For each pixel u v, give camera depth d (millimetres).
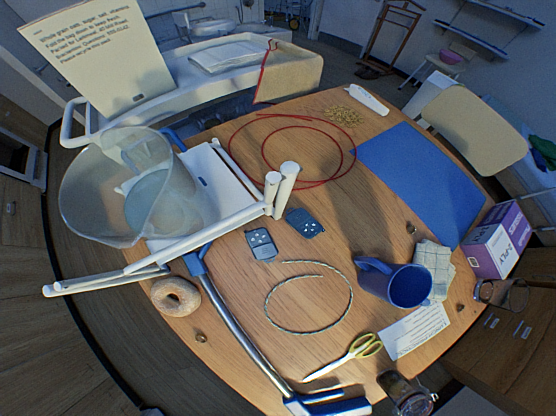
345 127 406
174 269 277
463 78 1184
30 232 747
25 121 1006
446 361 512
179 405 496
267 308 253
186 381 595
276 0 2952
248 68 425
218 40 490
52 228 979
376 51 1776
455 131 509
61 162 1245
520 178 766
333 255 290
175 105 338
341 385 177
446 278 241
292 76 415
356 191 338
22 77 776
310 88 481
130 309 793
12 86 765
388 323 231
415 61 1489
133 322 756
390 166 360
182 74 423
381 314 240
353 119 410
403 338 212
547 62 480
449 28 809
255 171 354
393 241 297
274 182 117
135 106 363
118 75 267
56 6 508
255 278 274
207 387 584
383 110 415
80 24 134
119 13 155
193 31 1076
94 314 744
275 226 311
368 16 1318
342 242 299
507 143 356
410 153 377
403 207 324
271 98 467
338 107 437
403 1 955
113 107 325
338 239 301
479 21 650
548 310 335
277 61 434
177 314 224
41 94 1038
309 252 292
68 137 295
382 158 368
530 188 714
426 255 267
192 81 402
